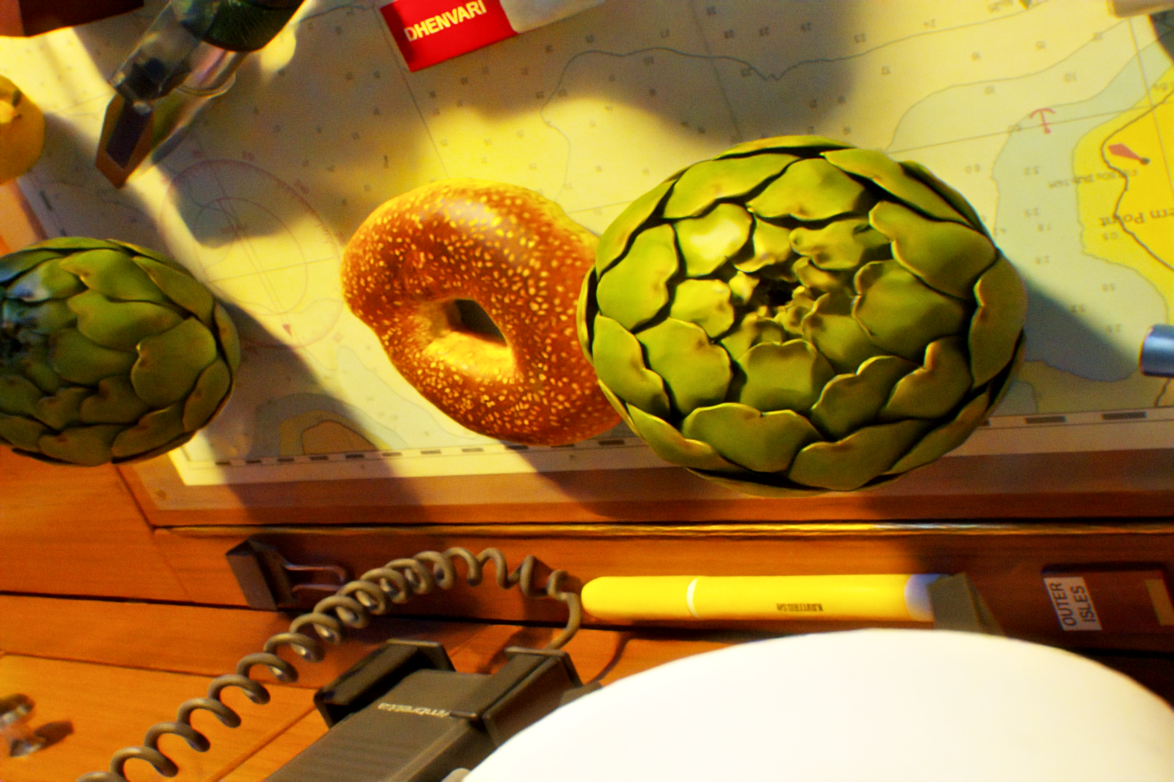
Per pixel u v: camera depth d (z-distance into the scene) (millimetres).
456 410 438
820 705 108
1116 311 329
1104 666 379
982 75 316
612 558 479
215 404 487
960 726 102
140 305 453
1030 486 370
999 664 112
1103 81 302
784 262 269
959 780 96
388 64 413
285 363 520
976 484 379
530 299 389
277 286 498
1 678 645
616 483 458
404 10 379
